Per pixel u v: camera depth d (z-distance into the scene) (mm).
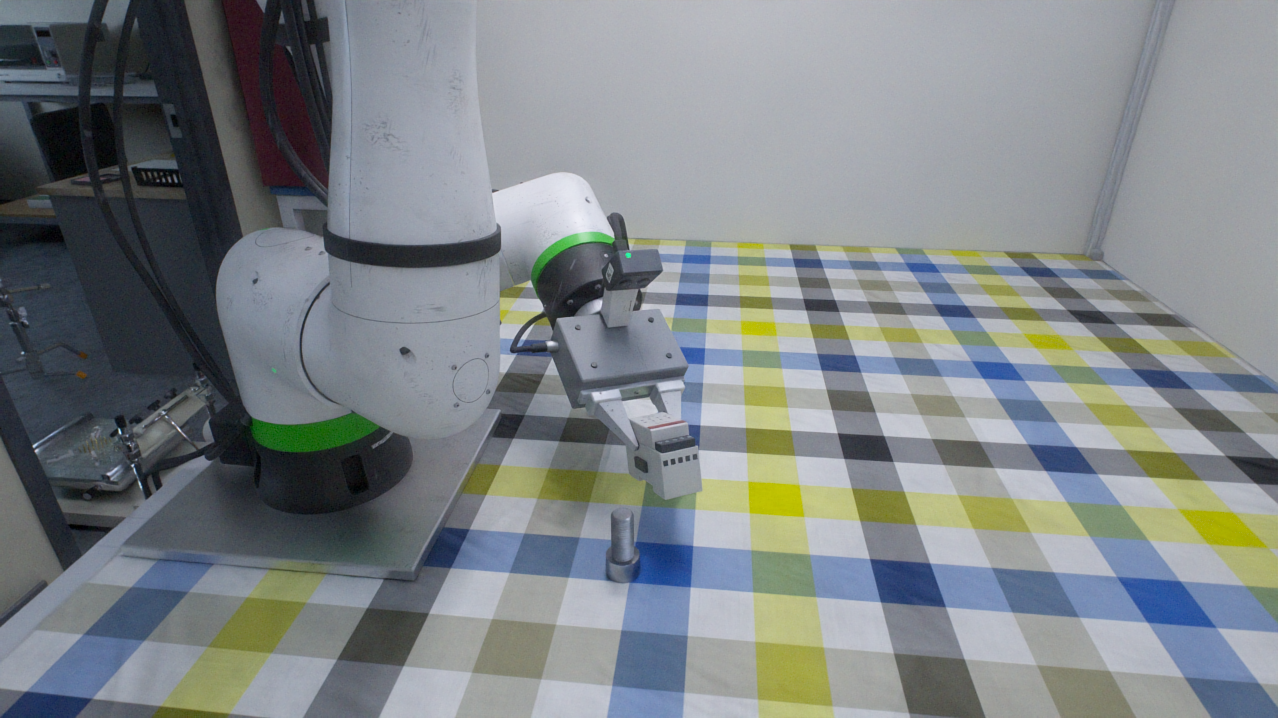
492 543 677
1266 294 989
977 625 589
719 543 677
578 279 706
